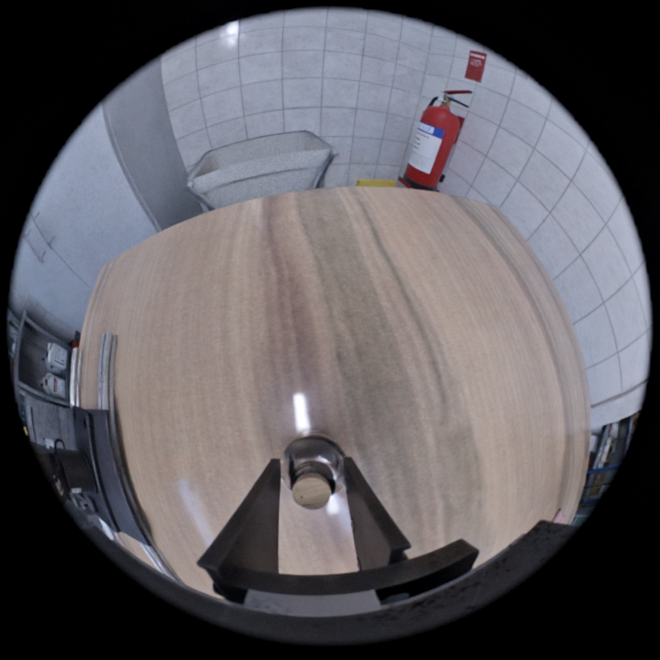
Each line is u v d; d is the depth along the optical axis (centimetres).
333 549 10.5
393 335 19.5
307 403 16.6
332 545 10.7
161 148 28.1
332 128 55.2
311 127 53.1
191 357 17.5
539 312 22.7
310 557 9.9
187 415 15.1
